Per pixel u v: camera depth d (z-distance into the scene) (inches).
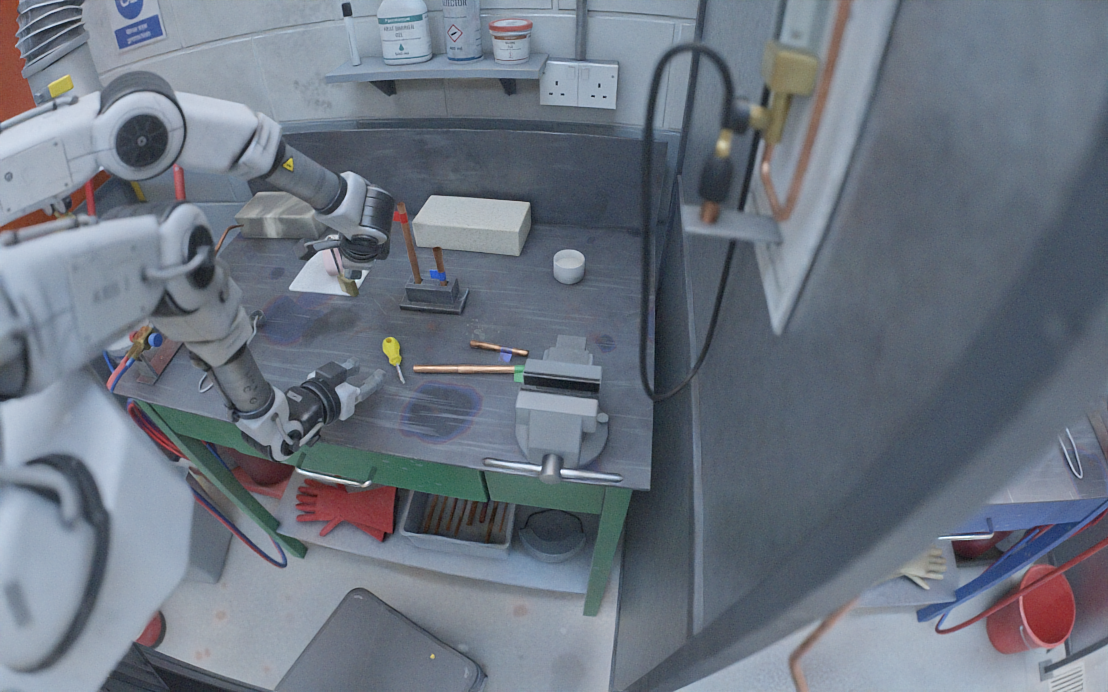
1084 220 2.98
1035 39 3.58
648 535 35.49
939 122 5.91
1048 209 3.84
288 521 51.24
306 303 36.71
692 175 32.38
